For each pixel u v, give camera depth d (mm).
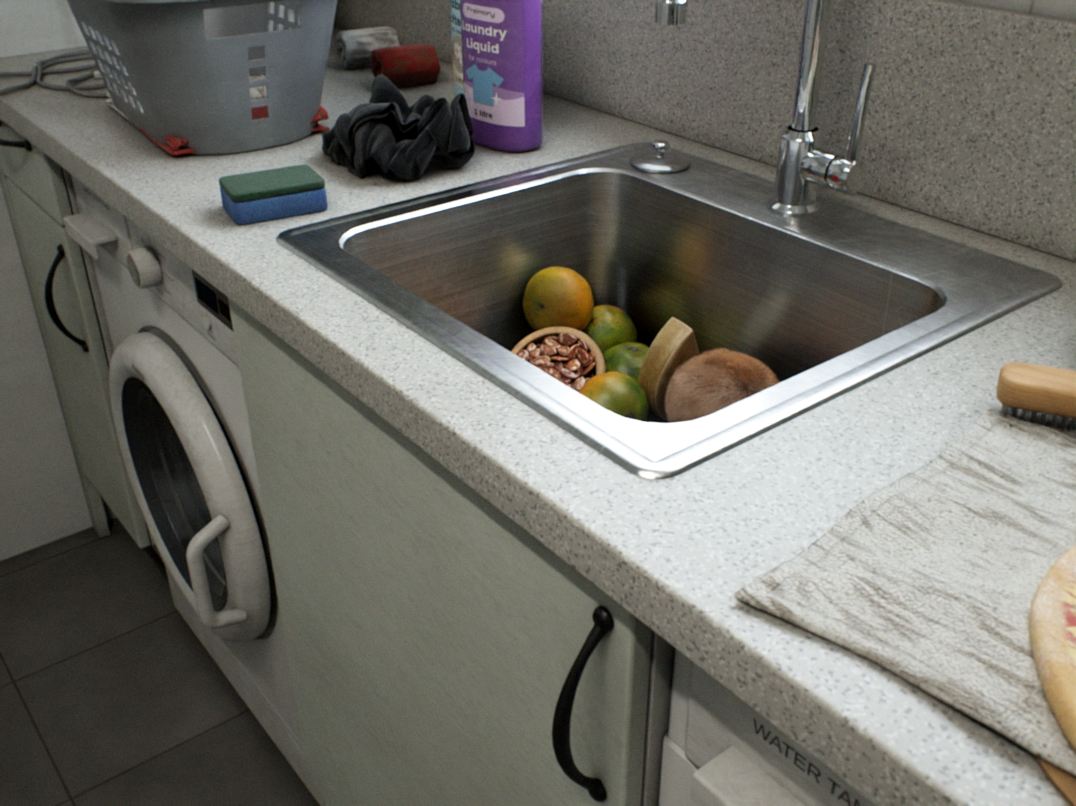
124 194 1151
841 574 575
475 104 1251
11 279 1845
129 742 1652
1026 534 606
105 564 2028
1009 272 939
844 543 600
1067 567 550
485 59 1211
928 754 478
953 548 598
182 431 1292
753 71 1185
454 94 1422
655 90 1315
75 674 1778
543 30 1448
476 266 1146
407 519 874
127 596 1948
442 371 789
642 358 1142
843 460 684
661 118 1322
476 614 827
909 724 493
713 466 679
